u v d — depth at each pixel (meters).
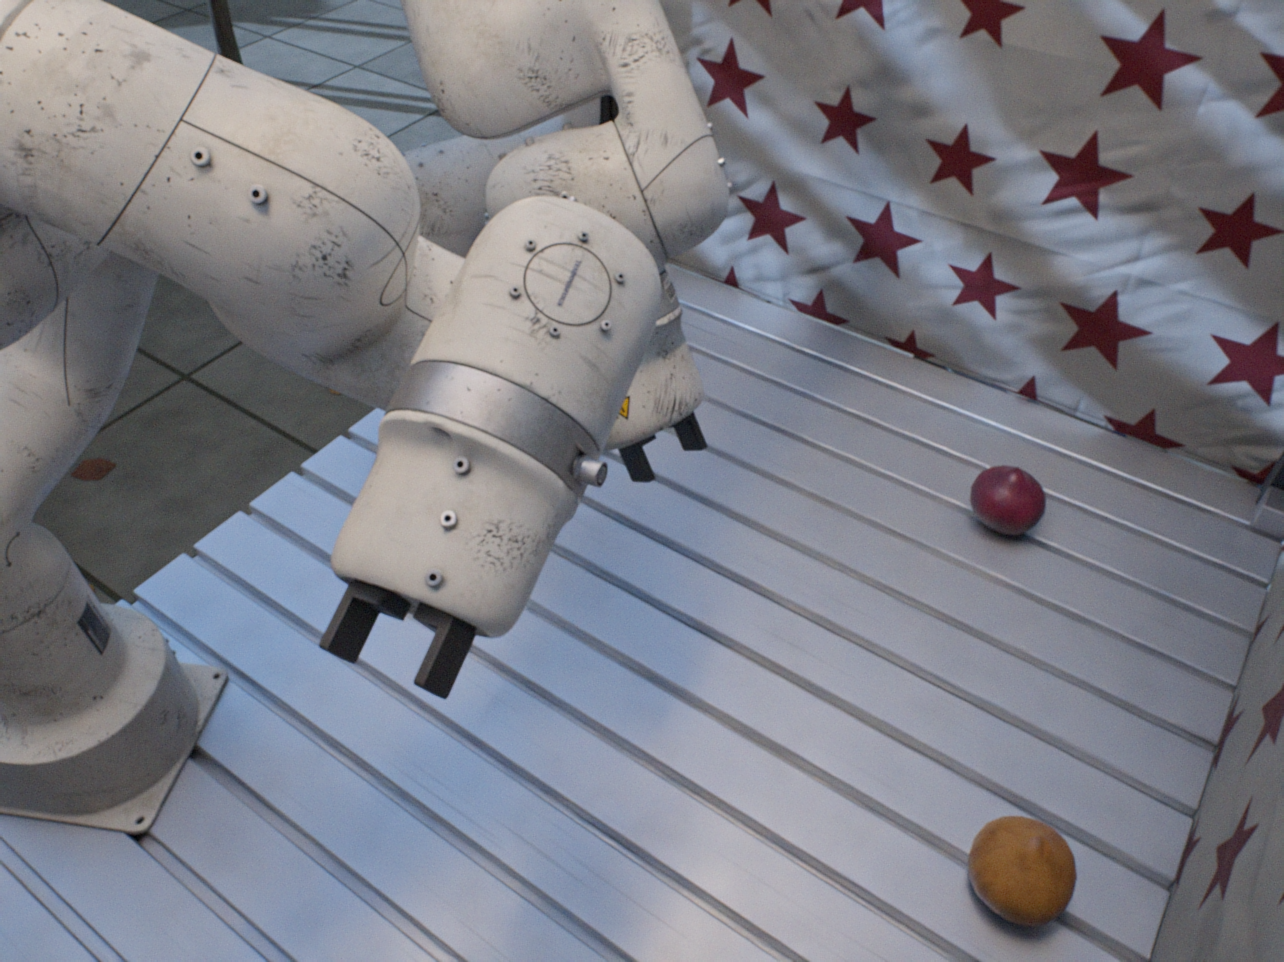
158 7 4.084
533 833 0.654
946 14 0.792
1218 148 0.736
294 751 0.698
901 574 0.806
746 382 0.980
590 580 0.805
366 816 0.663
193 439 2.226
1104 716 0.712
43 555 0.565
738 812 0.665
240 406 2.305
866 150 0.904
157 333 2.507
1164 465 0.893
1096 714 0.714
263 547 0.832
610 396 0.355
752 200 1.011
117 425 2.262
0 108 0.311
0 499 0.527
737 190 1.015
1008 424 0.934
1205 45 0.702
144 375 2.388
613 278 0.352
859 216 0.949
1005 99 0.805
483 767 0.688
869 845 0.646
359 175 0.329
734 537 0.836
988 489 0.817
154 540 2.013
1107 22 0.729
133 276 0.530
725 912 0.625
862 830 0.654
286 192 0.321
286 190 0.321
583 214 0.358
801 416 0.944
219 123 0.320
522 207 0.357
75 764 0.620
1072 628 0.767
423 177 0.715
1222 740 0.693
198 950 0.603
